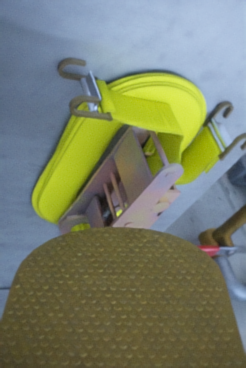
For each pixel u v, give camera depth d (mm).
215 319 177
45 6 199
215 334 169
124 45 232
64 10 204
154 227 419
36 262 208
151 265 208
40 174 304
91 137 275
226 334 169
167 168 240
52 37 215
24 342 163
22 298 185
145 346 163
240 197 839
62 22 209
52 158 287
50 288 192
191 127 295
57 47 221
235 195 834
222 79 276
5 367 153
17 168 291
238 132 329
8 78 228
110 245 222
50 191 310
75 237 227
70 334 169
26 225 352
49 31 211
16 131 263
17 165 289
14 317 175
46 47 219
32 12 200
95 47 228
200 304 185
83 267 205
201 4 223
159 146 255
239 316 643
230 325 174
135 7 214
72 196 322
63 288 192
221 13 231
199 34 240
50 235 376
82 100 213
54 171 292
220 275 203
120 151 278
